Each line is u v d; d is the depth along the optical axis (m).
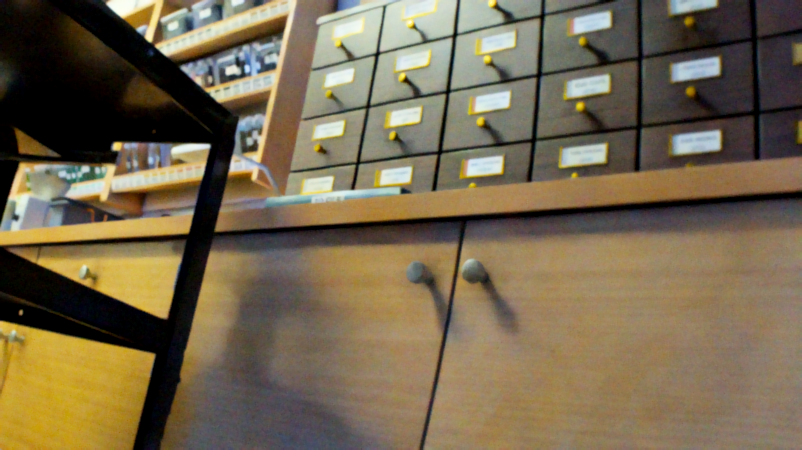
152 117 1.538
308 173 1.764
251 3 2.387
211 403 1.356
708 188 0.776
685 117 1.087
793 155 0.926
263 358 1.296
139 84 1.397
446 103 1.518
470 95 1.468
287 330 1.275
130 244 1.735
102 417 1.596
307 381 1.203
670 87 1.123
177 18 2.741
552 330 0.908
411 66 1.618
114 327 1.219
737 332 0.713
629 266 0.849
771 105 0.971
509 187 1.010
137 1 3.310
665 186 0.824
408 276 1.079
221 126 1.430
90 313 1.172
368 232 1.209
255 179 2.044
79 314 1.152
